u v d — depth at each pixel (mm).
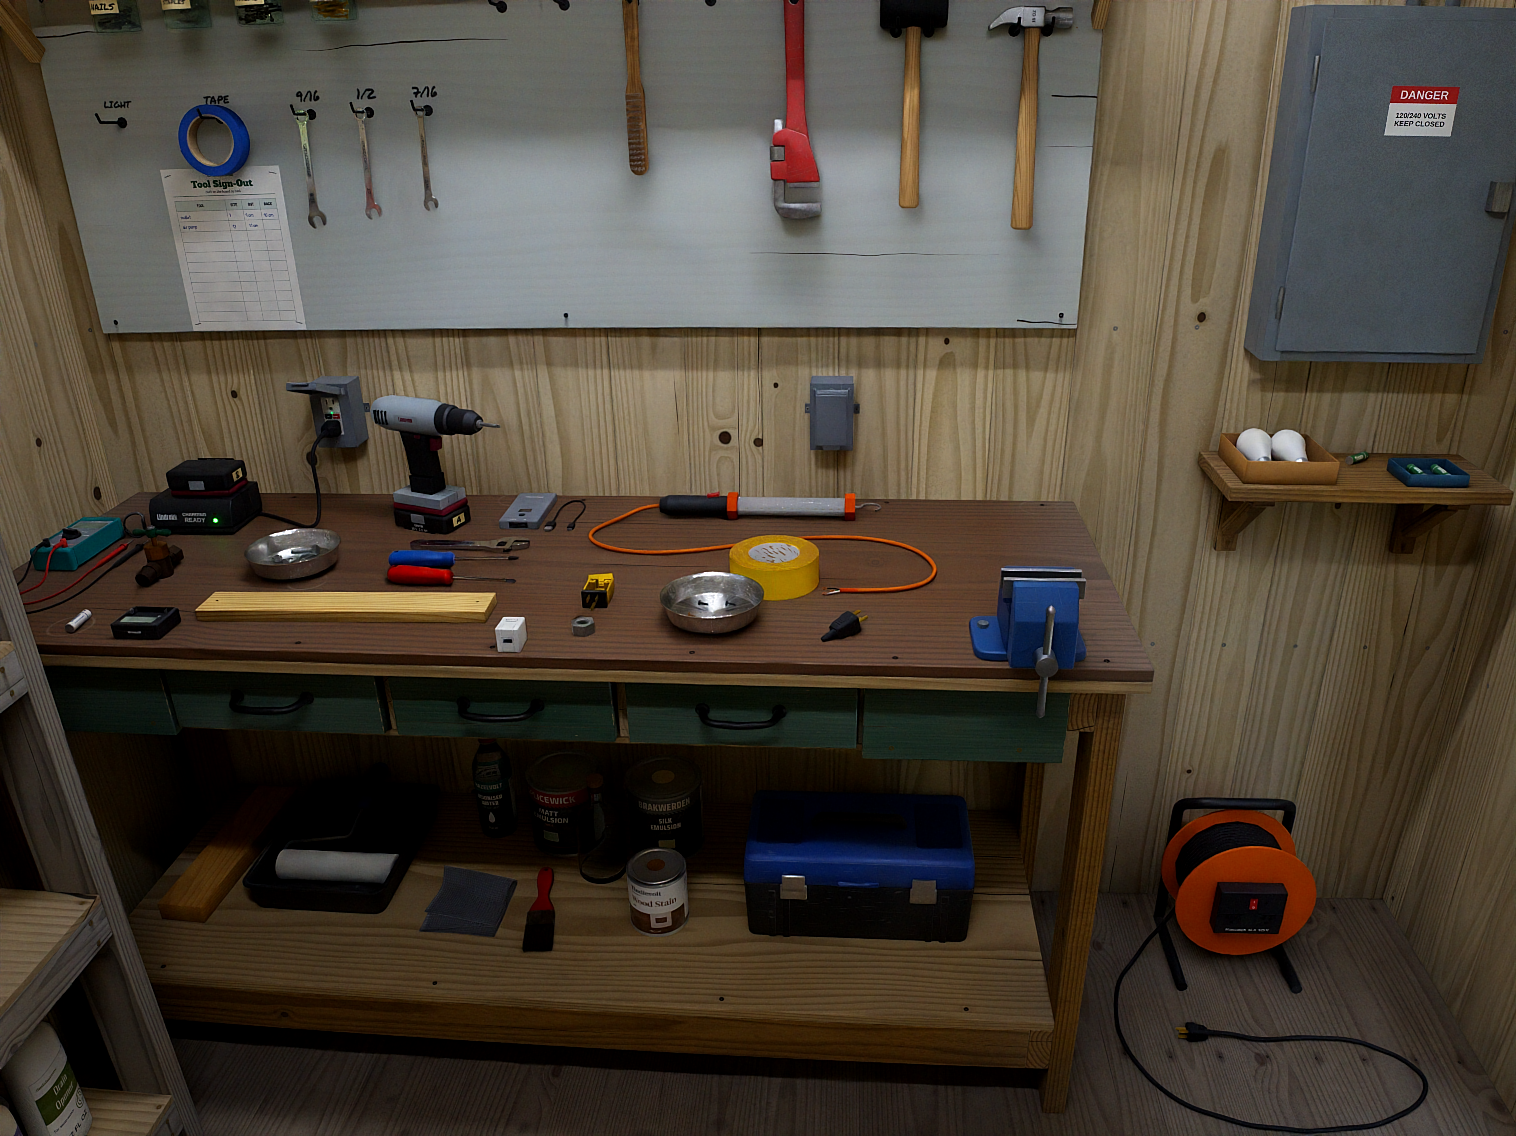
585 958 1950
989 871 2142
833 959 1939
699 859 2191
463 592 1720
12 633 1421
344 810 2275
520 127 1800
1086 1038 2034
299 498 2110
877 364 1950
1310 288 1740
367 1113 1907
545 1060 2012
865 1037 1842
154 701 1668
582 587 1729
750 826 1999
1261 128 1742
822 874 1921
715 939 1989
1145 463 1987
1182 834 2182
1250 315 1852
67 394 2024
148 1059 1741
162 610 1637
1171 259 1837
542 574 1775
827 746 1607
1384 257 1711
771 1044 1865
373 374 2028
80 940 1555
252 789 2421
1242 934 2132
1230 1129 1845
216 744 2354
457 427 1842
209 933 2011
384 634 1597
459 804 2365
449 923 2024
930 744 1593
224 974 1918
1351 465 1885
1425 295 1730
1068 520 1943
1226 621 2103
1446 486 1780
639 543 1882
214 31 1769
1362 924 2280
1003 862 2165
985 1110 1897
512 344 1985
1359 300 1742
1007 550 1829
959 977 1894
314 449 1937
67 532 1855
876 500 2045
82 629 1625
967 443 1997
